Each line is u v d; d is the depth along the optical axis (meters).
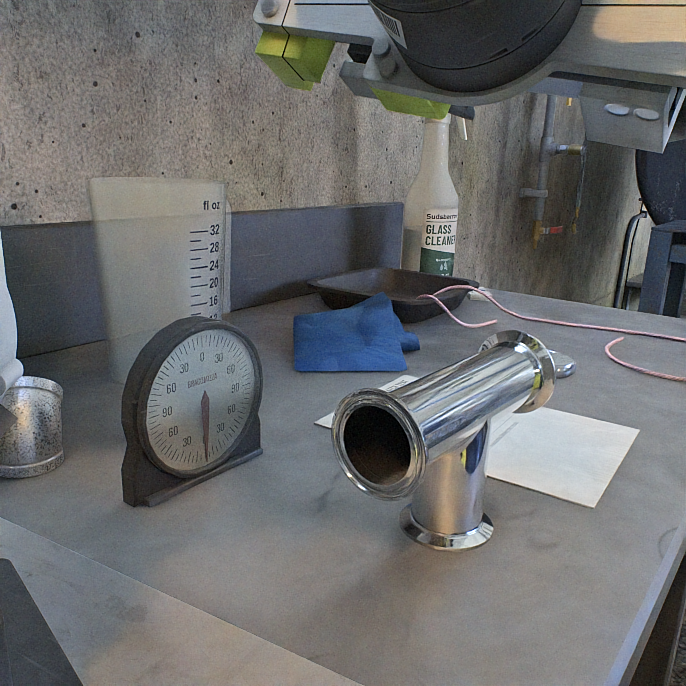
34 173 0.607
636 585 0.309
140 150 0.693
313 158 0.919
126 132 0.675
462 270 1.371
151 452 0.354
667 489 0.402
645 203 1.911
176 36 0.701
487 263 1.466
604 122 0.189
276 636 0.268
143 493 0.361
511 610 0.288
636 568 0.322
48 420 0.392
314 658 0.257
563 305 0.910
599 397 0.556
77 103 0.627
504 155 1.426
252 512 0.359
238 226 0.784
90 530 0.337
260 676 0.226
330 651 0.261
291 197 0.898
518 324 0.795
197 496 0.374
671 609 0.878
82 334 0.643
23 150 0.595
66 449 0.425
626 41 0.168
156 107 0.698
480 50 0.165
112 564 0.310
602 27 0.171
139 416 0.345
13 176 0.592
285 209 0.850
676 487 0.405
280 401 0.521
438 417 0.286
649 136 0.187
